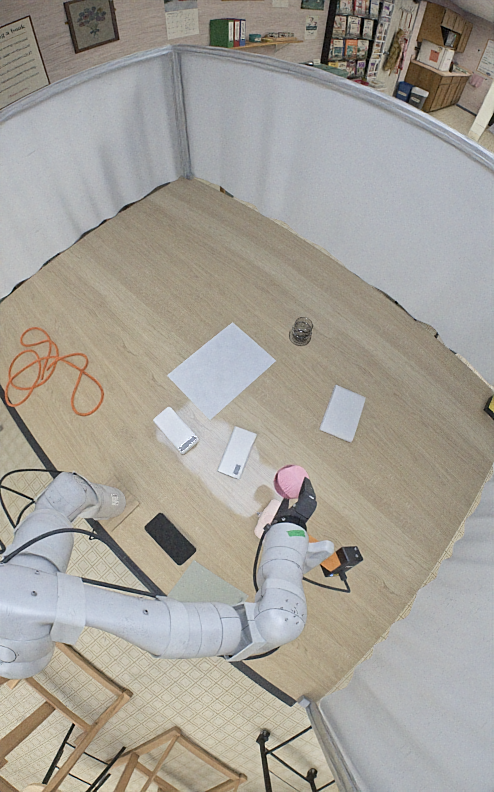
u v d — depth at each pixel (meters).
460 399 1.033
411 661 0.584
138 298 1.159
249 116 0.957
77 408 1.004
